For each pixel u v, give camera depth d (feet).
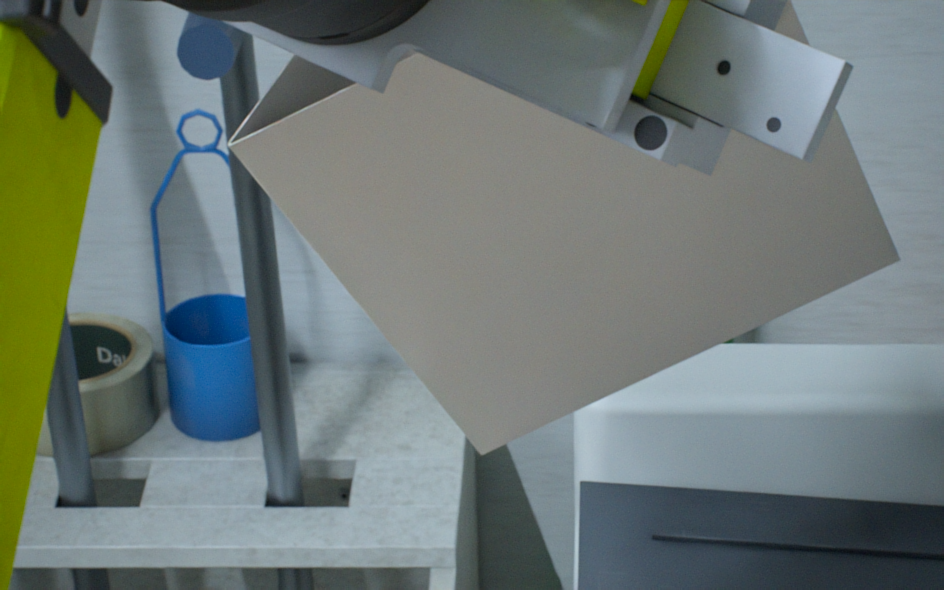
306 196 2.108
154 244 5.736
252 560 5.518
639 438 2.933
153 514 5.610
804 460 2.938
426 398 5.972
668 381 2.941
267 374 5.472
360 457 5.775
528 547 6.359
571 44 1.724
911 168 5.856
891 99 5.781
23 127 1.086
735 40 1.754
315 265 6.023
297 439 5.590
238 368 5.766
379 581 6.340
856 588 2.805
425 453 5.782
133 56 5.798
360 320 6.085
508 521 6.327
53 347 1.139
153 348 5.879
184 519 5.591
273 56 5.786
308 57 1.792
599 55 1.717
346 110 2.036
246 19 1.658
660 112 1.770
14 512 1.108
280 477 5.597
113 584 6.371
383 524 5.558
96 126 1.172
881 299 6.011
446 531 5.531
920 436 2.918
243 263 5.361
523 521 6.325
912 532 2.898
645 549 2.843
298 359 6.139
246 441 5.840
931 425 2.911
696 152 1.783
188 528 5.563
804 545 2.857
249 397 5.813
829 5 5.684
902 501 2.958
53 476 5.742
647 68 1.753
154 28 5.765
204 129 5.874
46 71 1.107
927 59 5.735
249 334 5.943
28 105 1.090
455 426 5.871
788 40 1.741
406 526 5.549
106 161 5.919
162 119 5.866
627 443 2.936
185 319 5.910
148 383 5.847
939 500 2.956
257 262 5.342
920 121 5.803
